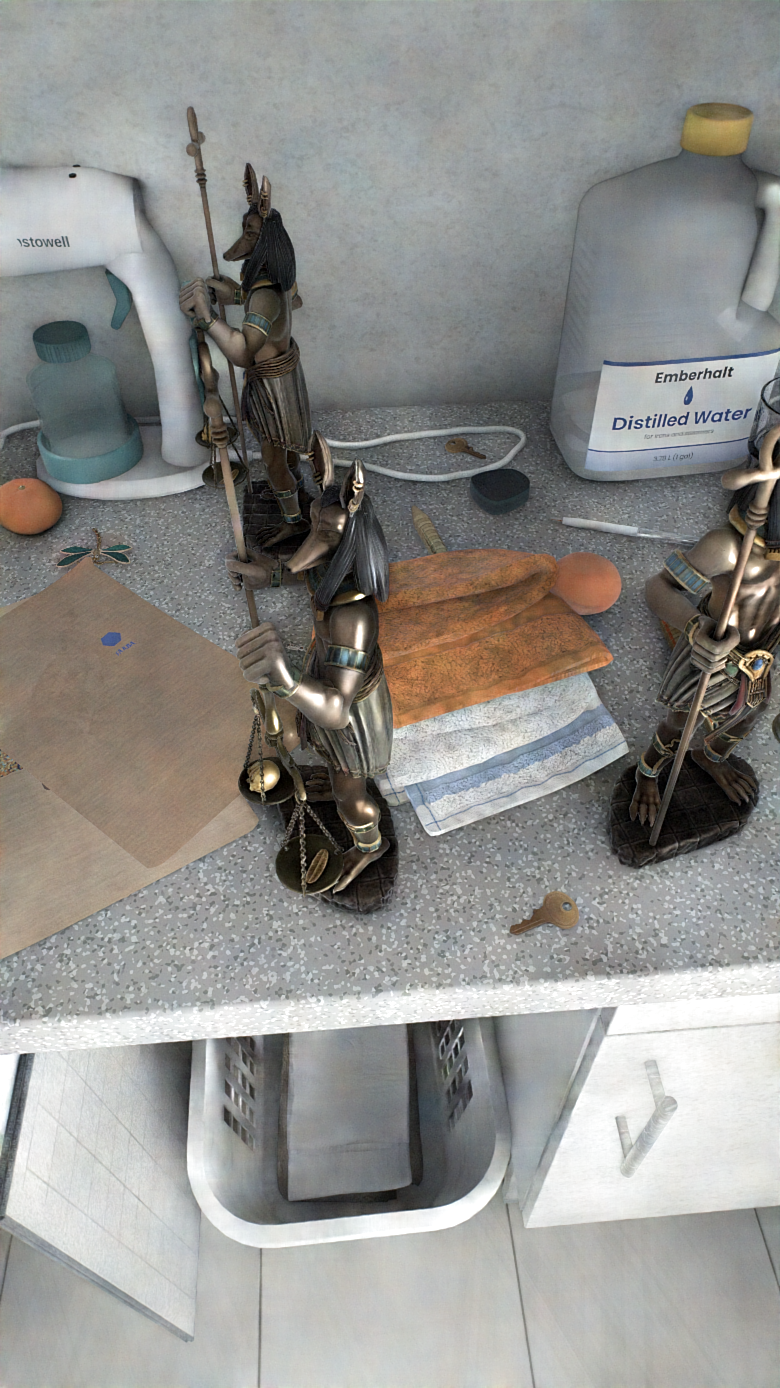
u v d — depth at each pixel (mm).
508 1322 1148
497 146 753
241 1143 1194
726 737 535
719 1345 1130
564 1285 1174
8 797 581
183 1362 1123
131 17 671
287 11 675
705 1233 1213
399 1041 1292
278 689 356
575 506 787
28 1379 1112
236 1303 1164
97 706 631
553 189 781
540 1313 1154
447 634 596
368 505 370
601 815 569
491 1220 1225
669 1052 696
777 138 765
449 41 697
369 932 516
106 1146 904
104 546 755
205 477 632
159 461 809
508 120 739
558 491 803
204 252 796
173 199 763
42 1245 743
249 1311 1158
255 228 576
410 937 514
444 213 788
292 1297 1168
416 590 623
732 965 502
